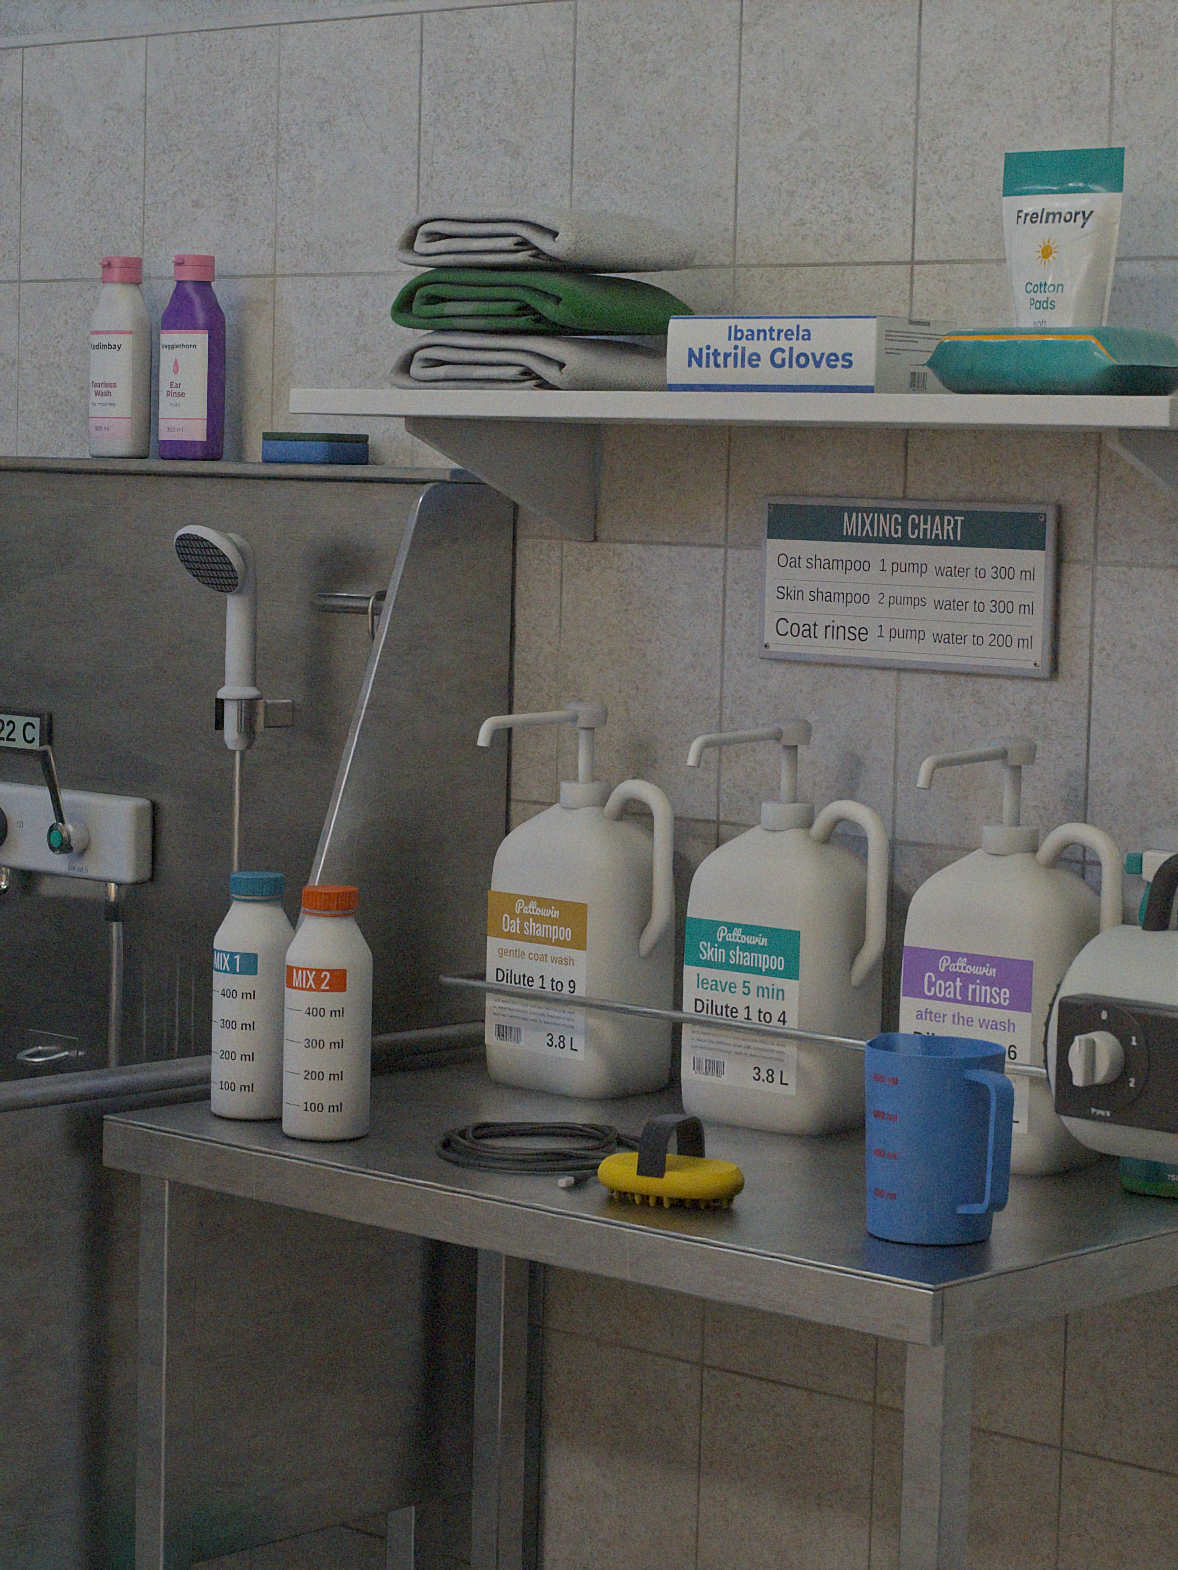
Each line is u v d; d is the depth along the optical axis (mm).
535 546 3537
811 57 3289
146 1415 3215
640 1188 2849
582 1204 2854
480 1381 3533
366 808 3428
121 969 3907
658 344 3423
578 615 3505
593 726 3365
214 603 3810
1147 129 3060
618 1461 3521
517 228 3215
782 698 3345
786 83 3310
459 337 3275
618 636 3473
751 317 3082
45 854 3952
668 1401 3475
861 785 3290
